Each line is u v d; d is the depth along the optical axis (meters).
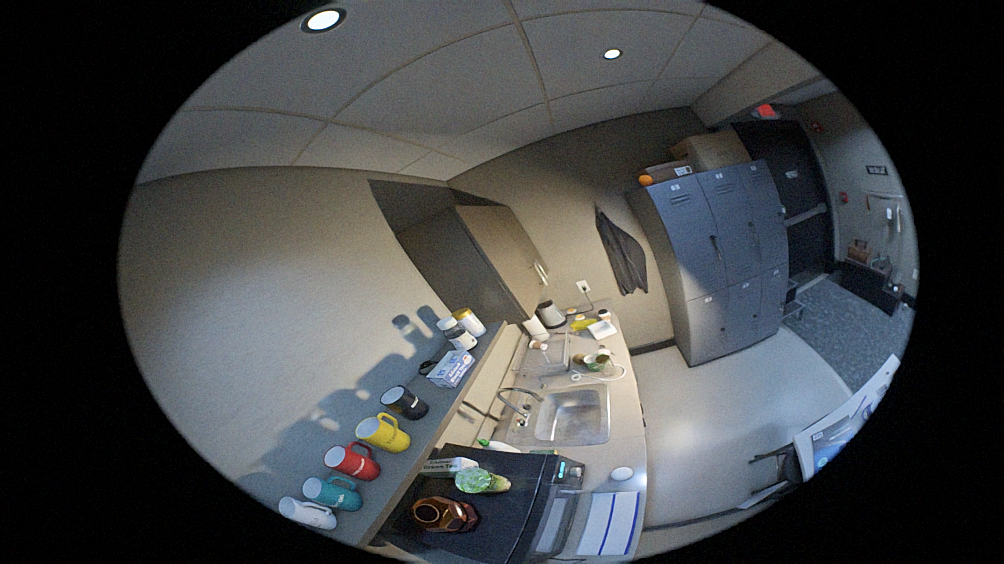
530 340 1.353
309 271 0.460
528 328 1.375
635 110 0.927
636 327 1.693
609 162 1.214
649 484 0.427
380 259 0.730
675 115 0.906
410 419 0.365
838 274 0.752
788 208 0.951
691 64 0.277
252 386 0.172
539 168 1.330
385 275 0.723
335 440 0.243
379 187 0.844
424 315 0.805
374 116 0.429
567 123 1.022
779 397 0.505
